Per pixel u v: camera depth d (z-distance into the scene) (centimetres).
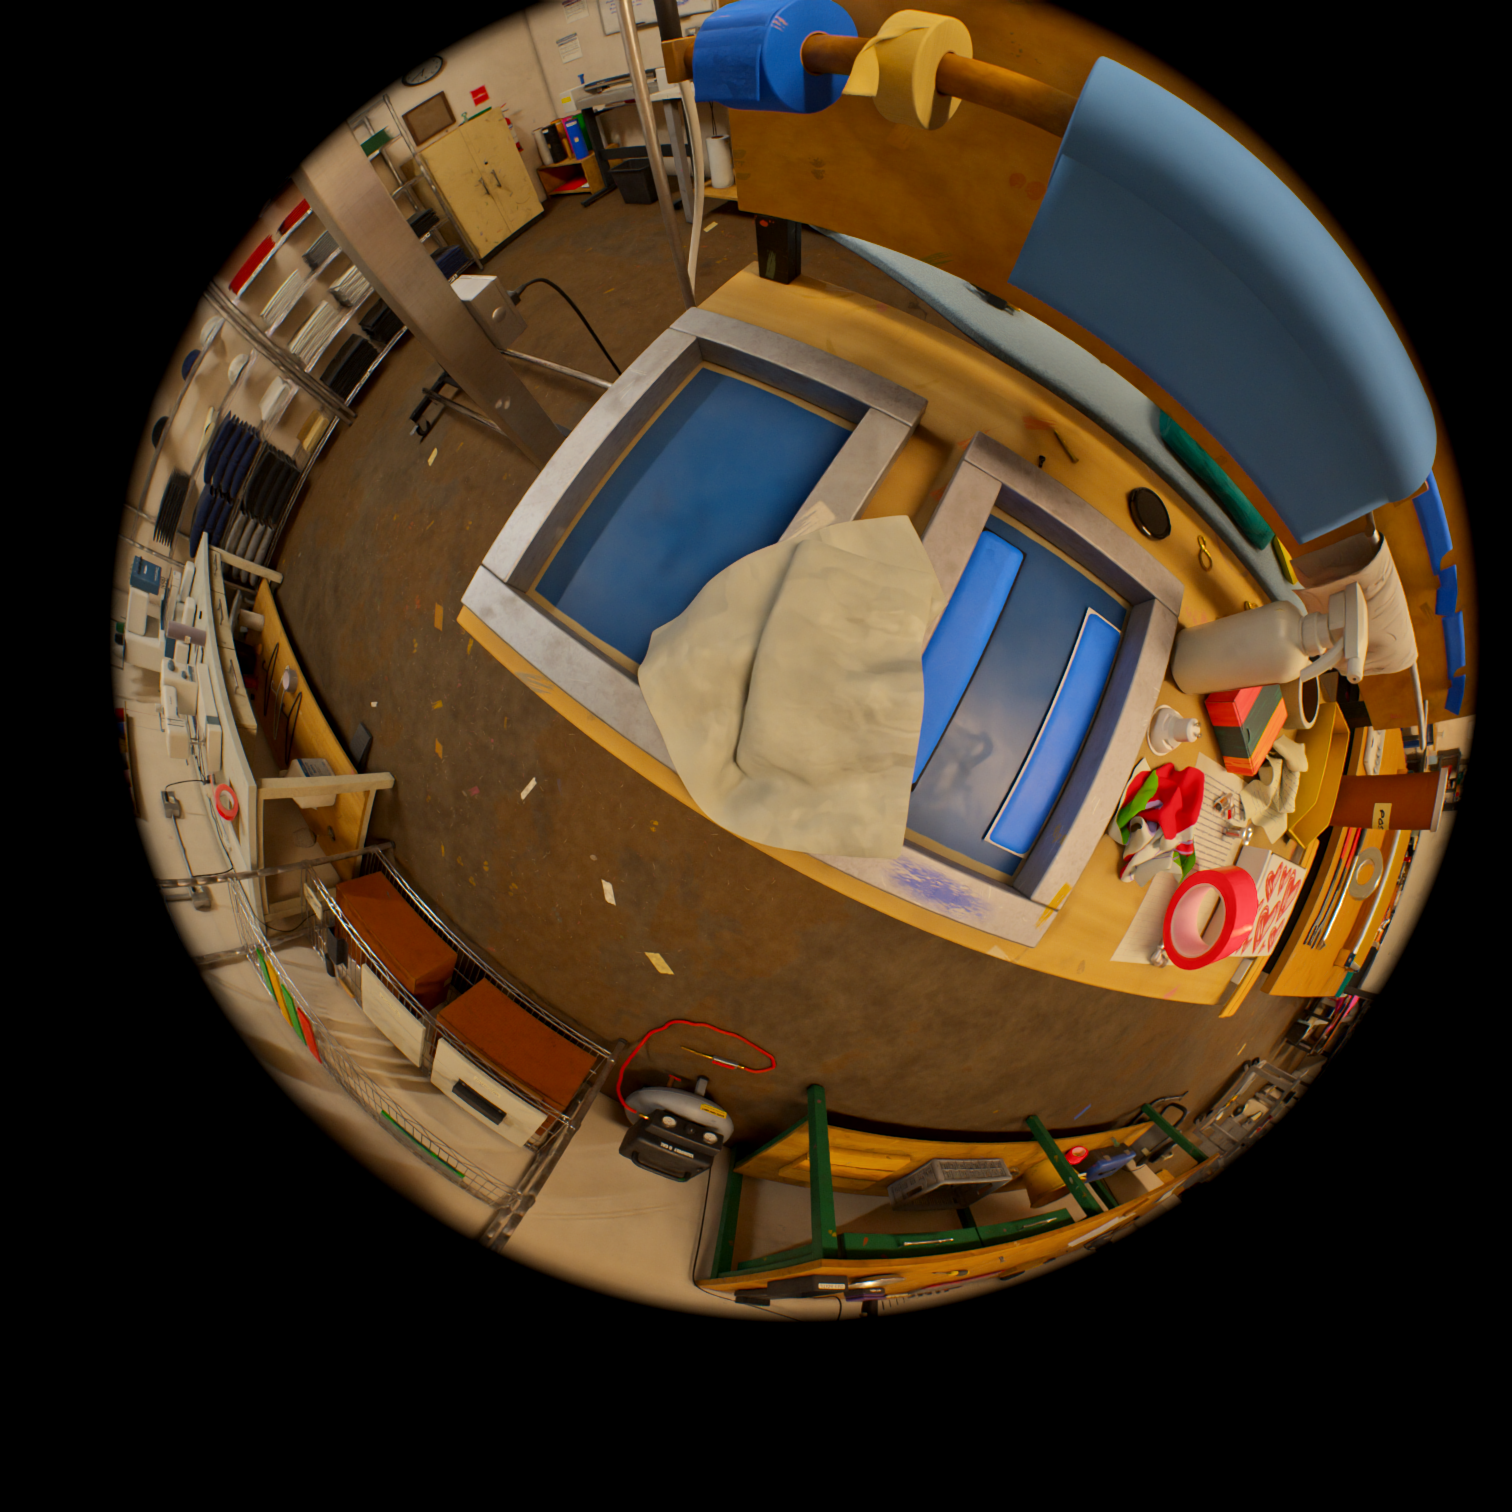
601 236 161.7
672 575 36.1
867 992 109.0
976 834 32.7
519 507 33.2
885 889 28.6
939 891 28.5
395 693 123.4
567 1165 49.8
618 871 115.6
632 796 119.4
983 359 40.0
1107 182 7.9
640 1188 52.9
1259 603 35.8
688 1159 61.6
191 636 40.4
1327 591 18.5
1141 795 31.3
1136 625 33.6
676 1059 103.3
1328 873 30.8
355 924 71.1
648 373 35.2
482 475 136.3
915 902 28.4
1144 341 14.8
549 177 160.3
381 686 123.7
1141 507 36.5
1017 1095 95.9
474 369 40.5
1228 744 31.3
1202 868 31.0
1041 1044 101.4
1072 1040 100.5
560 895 113.7
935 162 19.1
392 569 131.1
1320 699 33.5
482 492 135.1
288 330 73.0
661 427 38.4
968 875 28.7
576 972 108.9
